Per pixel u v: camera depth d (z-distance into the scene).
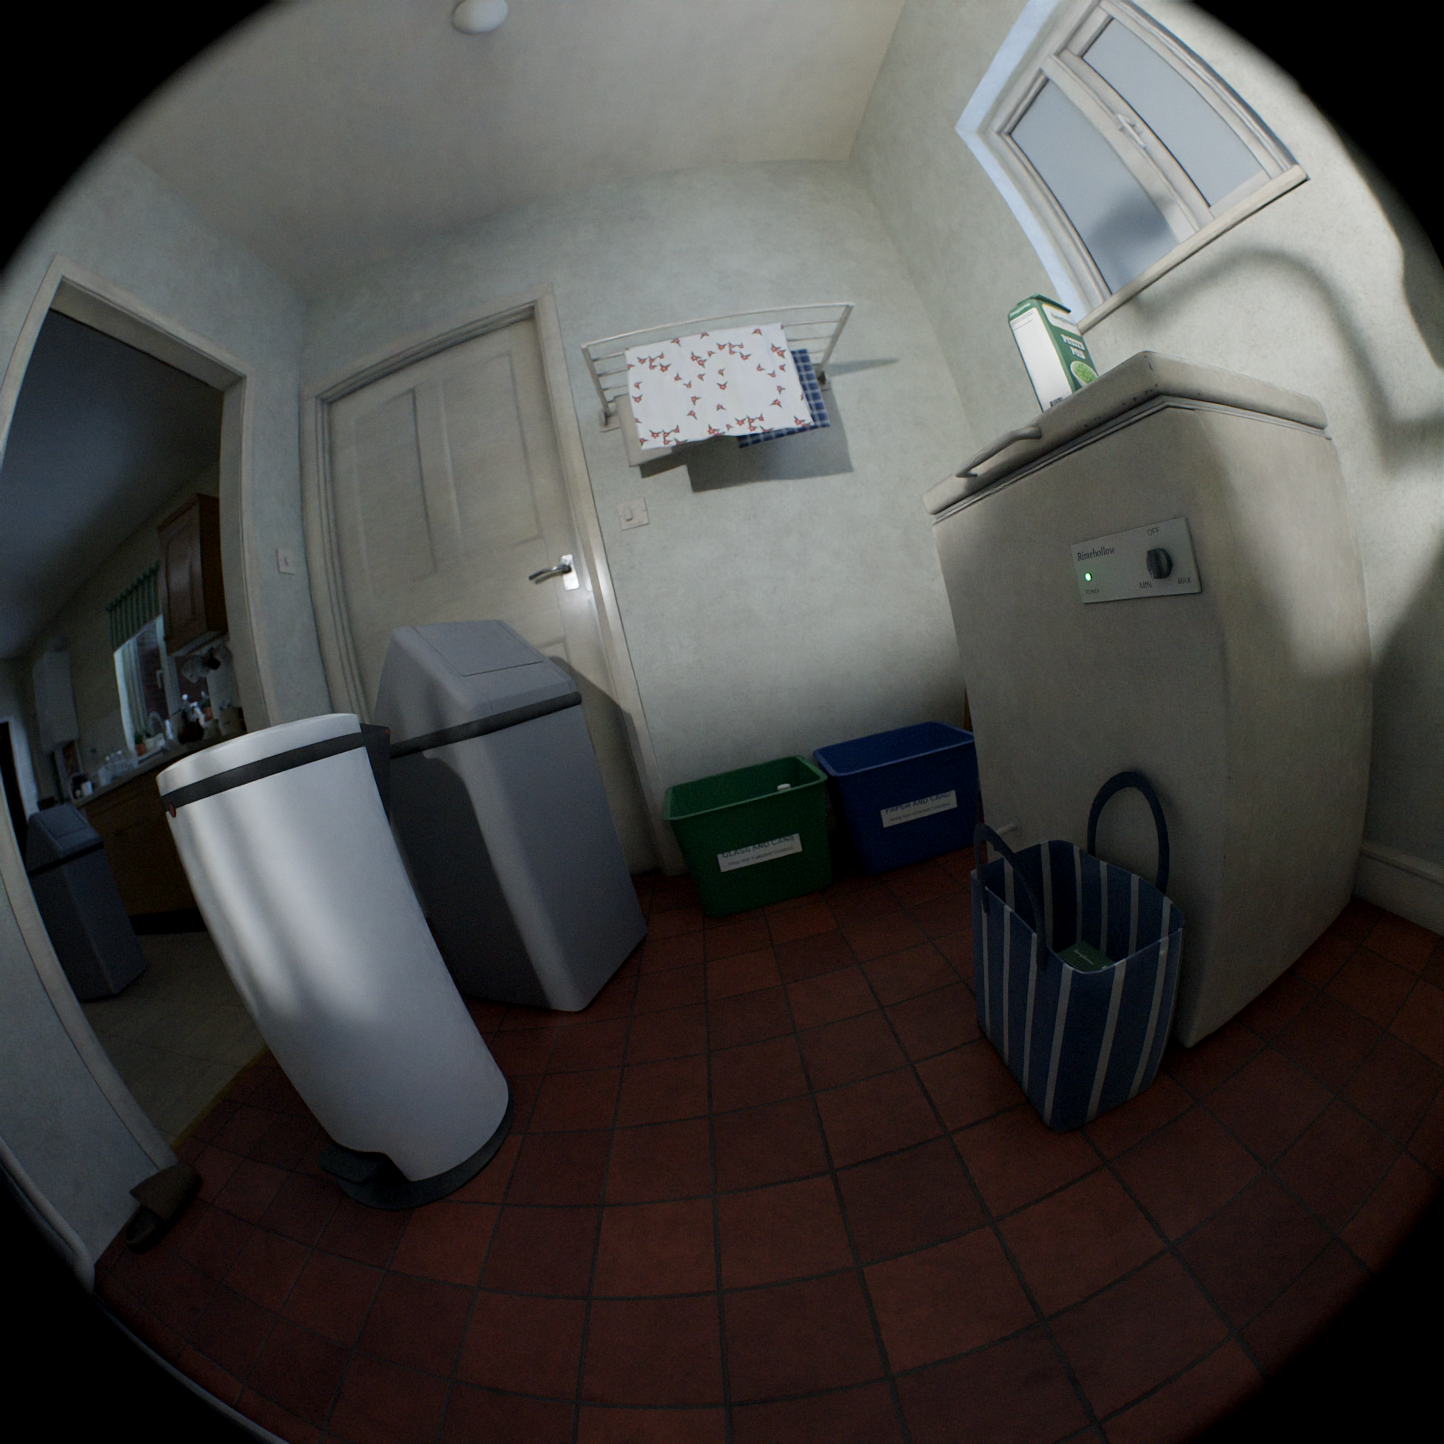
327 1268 0.317
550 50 0.602
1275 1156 0.230
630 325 1.435
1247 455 0.344
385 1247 0.388
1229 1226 0.195
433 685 0.907
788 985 0.959
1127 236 0.653
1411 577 0.310
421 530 1.547
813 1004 0.882
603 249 1.381
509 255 1.356
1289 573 0.364
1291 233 0.227
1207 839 0.423
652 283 1.415
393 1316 0.274
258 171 0.532
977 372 1.364
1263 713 0.380
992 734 0.917
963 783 1.280
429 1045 0.593
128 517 1.754
